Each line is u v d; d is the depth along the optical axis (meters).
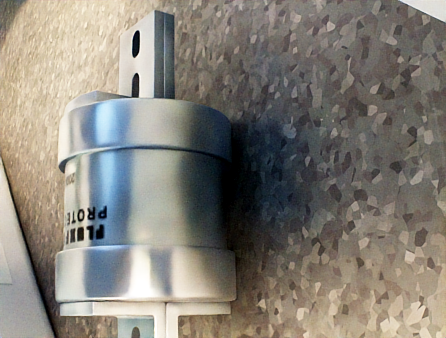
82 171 0.096
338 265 0.089
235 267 0.102
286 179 0.100
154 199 0.093
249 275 0.105
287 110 0.102
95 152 0.096
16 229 0.192
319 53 0.097
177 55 0.131
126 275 0.089
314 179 0.095
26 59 0.214
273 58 0.106
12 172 0.212
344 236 0.089
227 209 0.112
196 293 0.091
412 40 0.083
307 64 0.099
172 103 0.095
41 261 0.181
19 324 0.162
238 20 0.115
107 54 0.160
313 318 0.092
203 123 0.098
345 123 0.091
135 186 0.093
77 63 0.175
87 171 0.096
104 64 0.160
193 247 0.092
